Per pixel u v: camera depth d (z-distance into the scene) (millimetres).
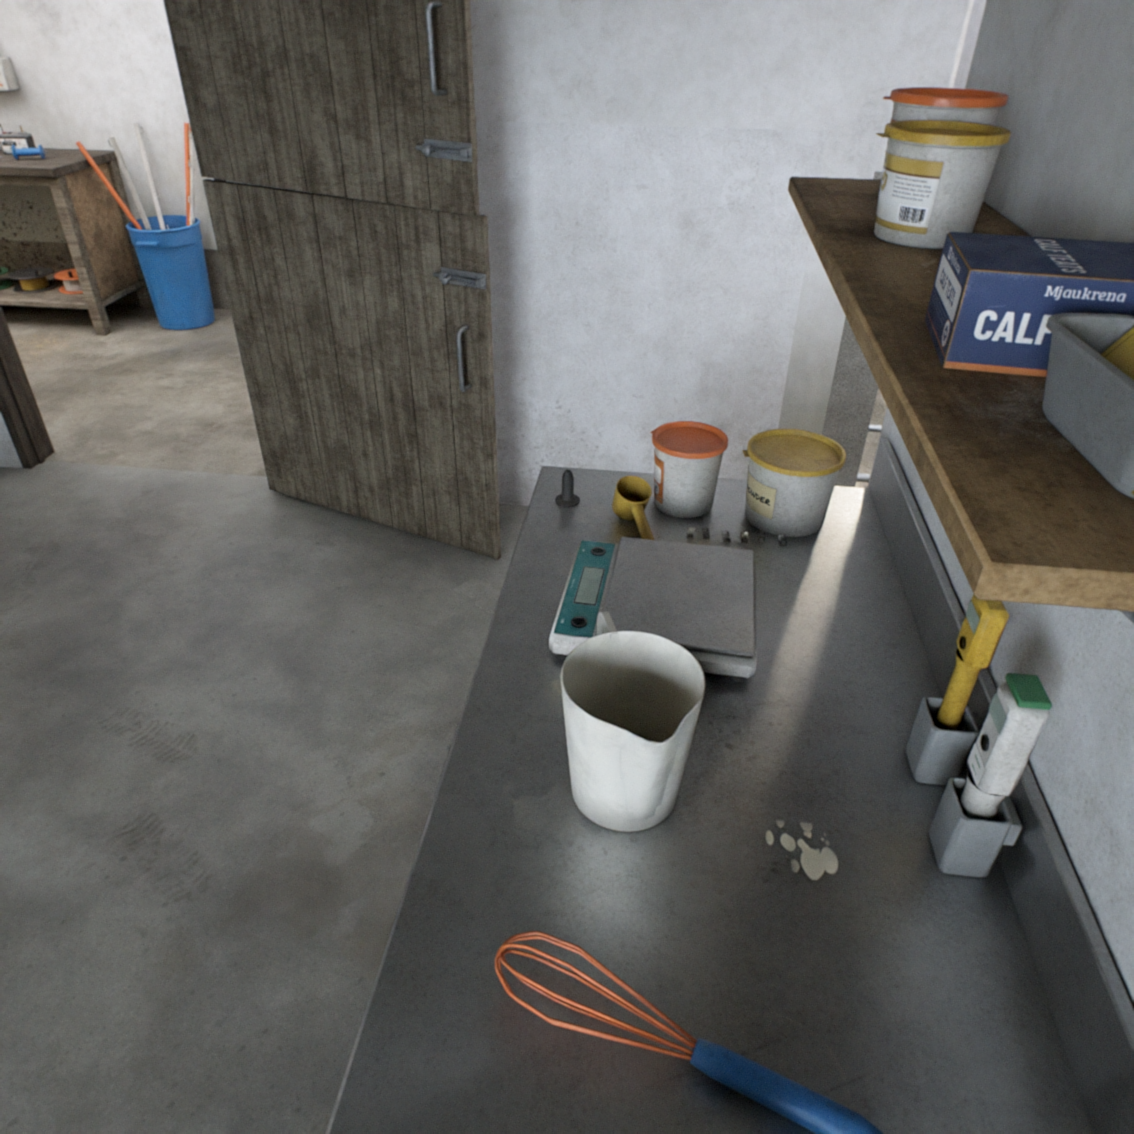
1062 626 813
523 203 2581
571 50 2338
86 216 4479
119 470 3387
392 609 2650
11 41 4396
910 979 766
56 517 3084
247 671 2404
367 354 2663
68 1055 1538
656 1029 727
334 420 2883
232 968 1677
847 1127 642
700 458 1351
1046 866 771
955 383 581
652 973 768
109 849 1905
